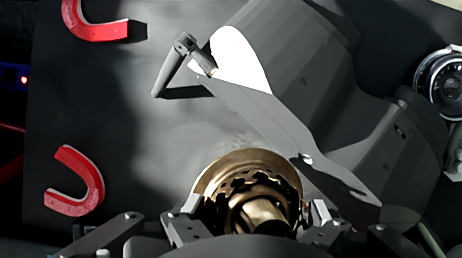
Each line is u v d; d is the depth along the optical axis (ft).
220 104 1.041
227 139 1.063
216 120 1.053
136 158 1.102
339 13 0.800
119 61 1.039
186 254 0.273
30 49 2.993
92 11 1.012
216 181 0.717
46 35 1.040
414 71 0.969
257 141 1.056
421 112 0.819
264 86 0.691
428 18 0.931
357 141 0.740
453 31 0.931
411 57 0.961
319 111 0.710
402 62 0.966
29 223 1.200
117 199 1.141
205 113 1.051
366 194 0.724
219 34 0.754
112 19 1.012
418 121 0.797
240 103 0.774
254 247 0.267
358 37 0.806
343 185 0.754
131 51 1.029
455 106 0.890
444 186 1.035
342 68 0.755
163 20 1.001
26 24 2.945
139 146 1.092
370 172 0.717
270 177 0.669
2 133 3.154
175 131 1.071
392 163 0.742
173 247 0.494
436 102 0.881
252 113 0.773
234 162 0.728
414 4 0.927
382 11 0.941
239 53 0.725
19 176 2.225
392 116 0.772
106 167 1.119
